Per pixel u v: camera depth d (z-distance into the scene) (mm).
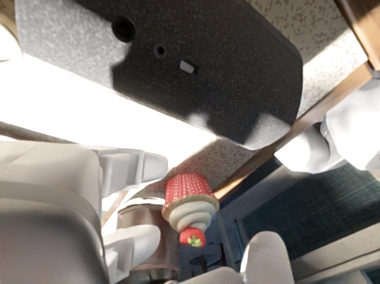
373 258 795
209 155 224
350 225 1174
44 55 82
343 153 290
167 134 192
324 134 328
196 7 89
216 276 55
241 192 1790
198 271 3460
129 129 180
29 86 140
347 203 1234
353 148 272
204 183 232
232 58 100
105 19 73
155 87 96
